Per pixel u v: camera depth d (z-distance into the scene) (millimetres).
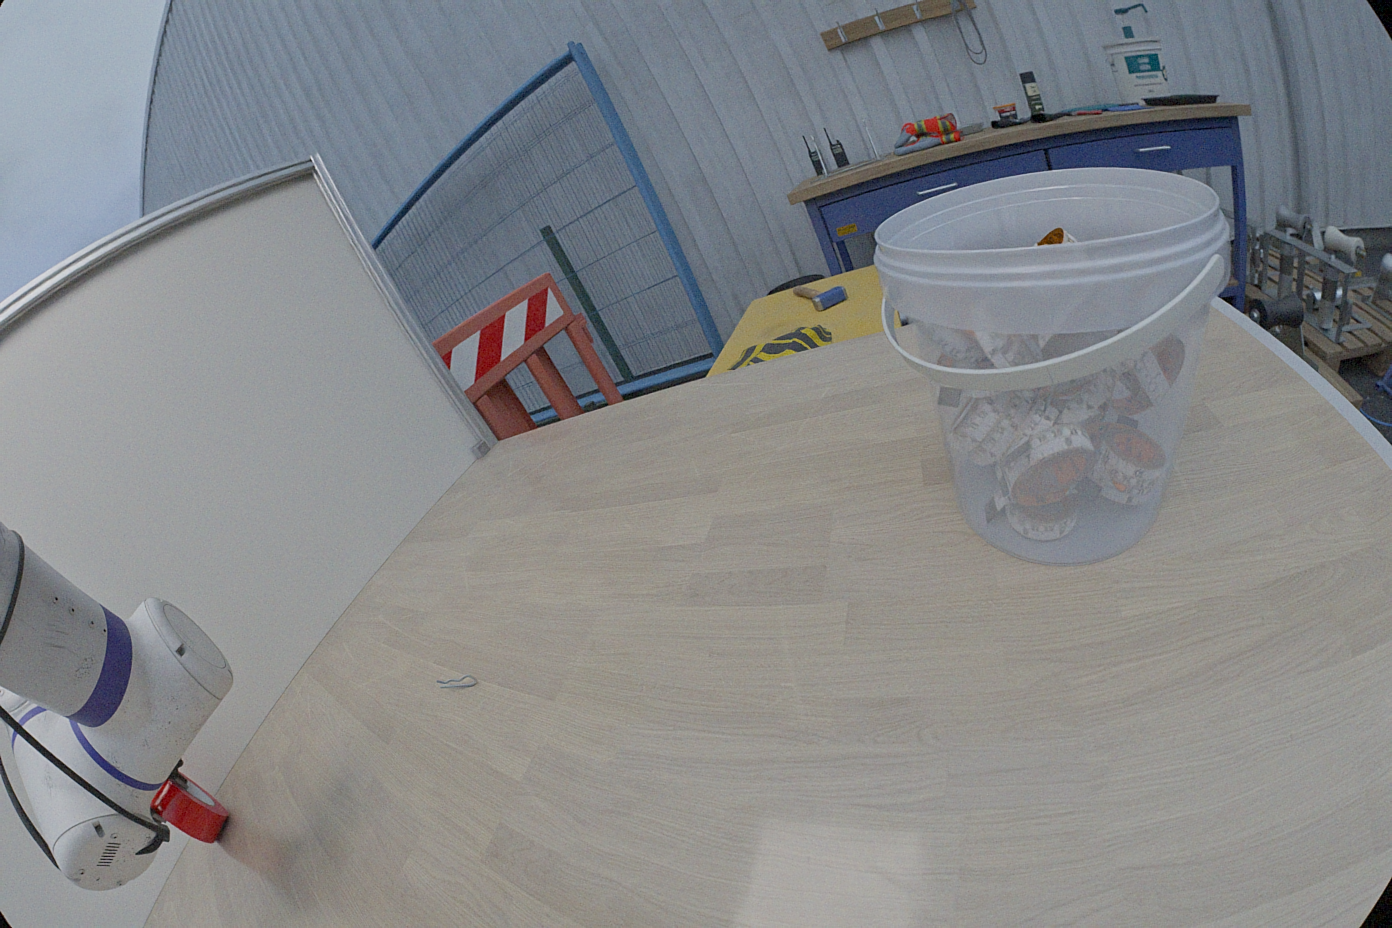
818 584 308
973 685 197
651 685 299
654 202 1964
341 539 674
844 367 548
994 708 181
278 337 601
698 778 226
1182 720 112
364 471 736
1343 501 92
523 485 709
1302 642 82
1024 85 1112
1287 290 640
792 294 1470
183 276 433
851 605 281
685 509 457
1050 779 137
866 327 1002
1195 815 78
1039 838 119
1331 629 70
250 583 512
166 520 403
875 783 182
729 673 281
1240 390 202
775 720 239
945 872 130
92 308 290
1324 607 79
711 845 189
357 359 744
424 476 851
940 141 1107
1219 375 225
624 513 503
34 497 205
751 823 192
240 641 473
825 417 477
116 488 334
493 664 385
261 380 571
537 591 453
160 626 169
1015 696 179
